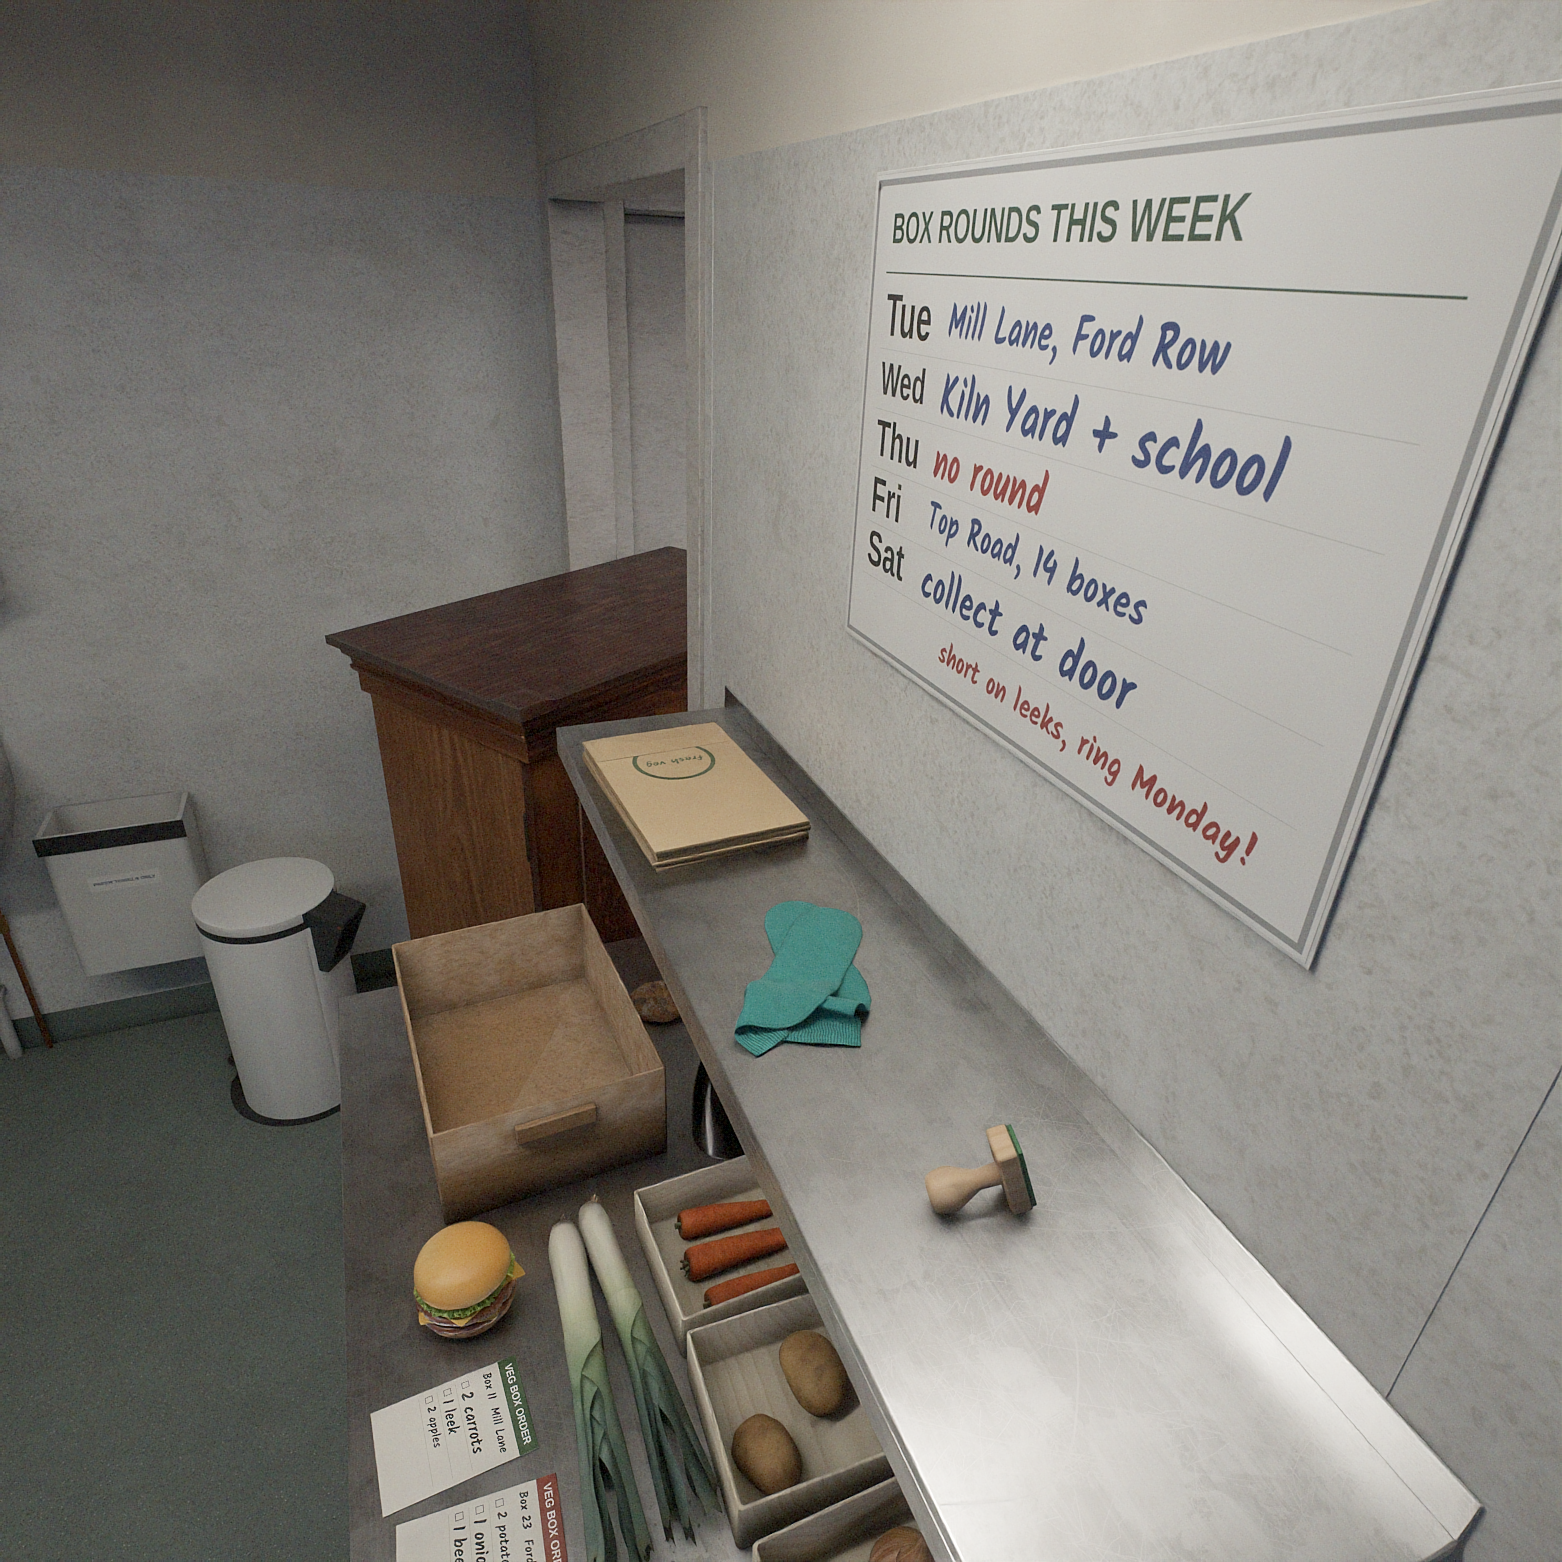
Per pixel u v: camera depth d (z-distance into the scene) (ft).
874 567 3.268
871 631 3.353
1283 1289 2.060
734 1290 3.658
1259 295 1.768
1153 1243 2.280
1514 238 1.377
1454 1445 1.751
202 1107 8.226
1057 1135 2.557
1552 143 1.319
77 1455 5.839
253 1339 6.500
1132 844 2.312
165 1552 5.425
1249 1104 2.087
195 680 7.957
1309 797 1.821
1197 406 1.932
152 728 7.991
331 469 7.667
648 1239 3.761
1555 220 1.328
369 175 6.960
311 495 7.693
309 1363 6.375
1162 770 2.163
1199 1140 2.244
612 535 8.228
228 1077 8.533
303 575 7.921
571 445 7.790
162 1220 7.262
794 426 3.735
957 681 2.891
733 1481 2.980
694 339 4.540
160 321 6.867
